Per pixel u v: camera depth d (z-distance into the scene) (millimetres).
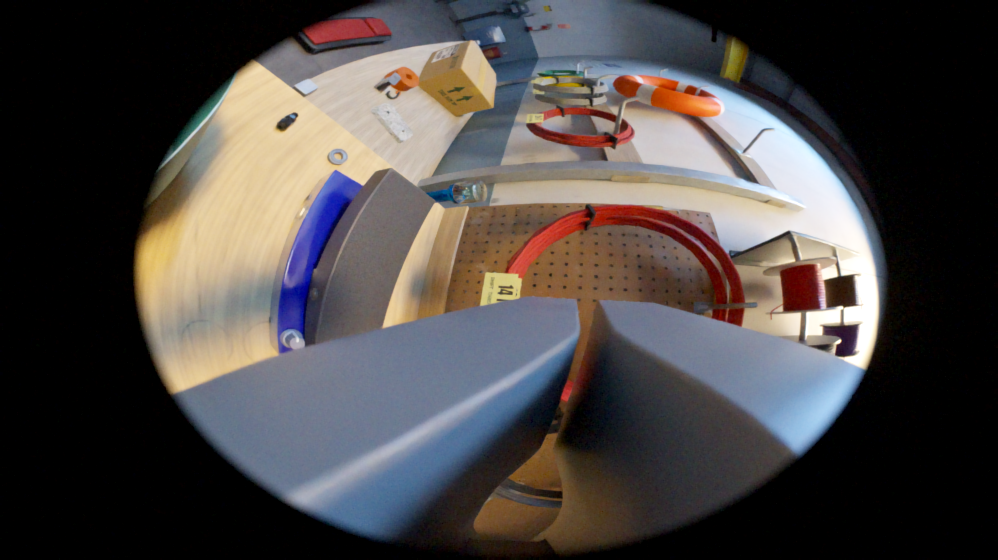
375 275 174
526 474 210
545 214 378
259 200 95
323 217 148
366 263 160
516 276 249
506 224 393
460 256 398
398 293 329
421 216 209
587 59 979
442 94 380
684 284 272
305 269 137
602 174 364
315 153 136
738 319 176
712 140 336
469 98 422
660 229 281
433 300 376
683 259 284
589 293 315
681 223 236
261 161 77
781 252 168
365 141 280
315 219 140
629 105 468
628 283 302
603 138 325
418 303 382
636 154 359
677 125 386
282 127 72
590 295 314
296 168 122
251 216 92
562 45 1057
